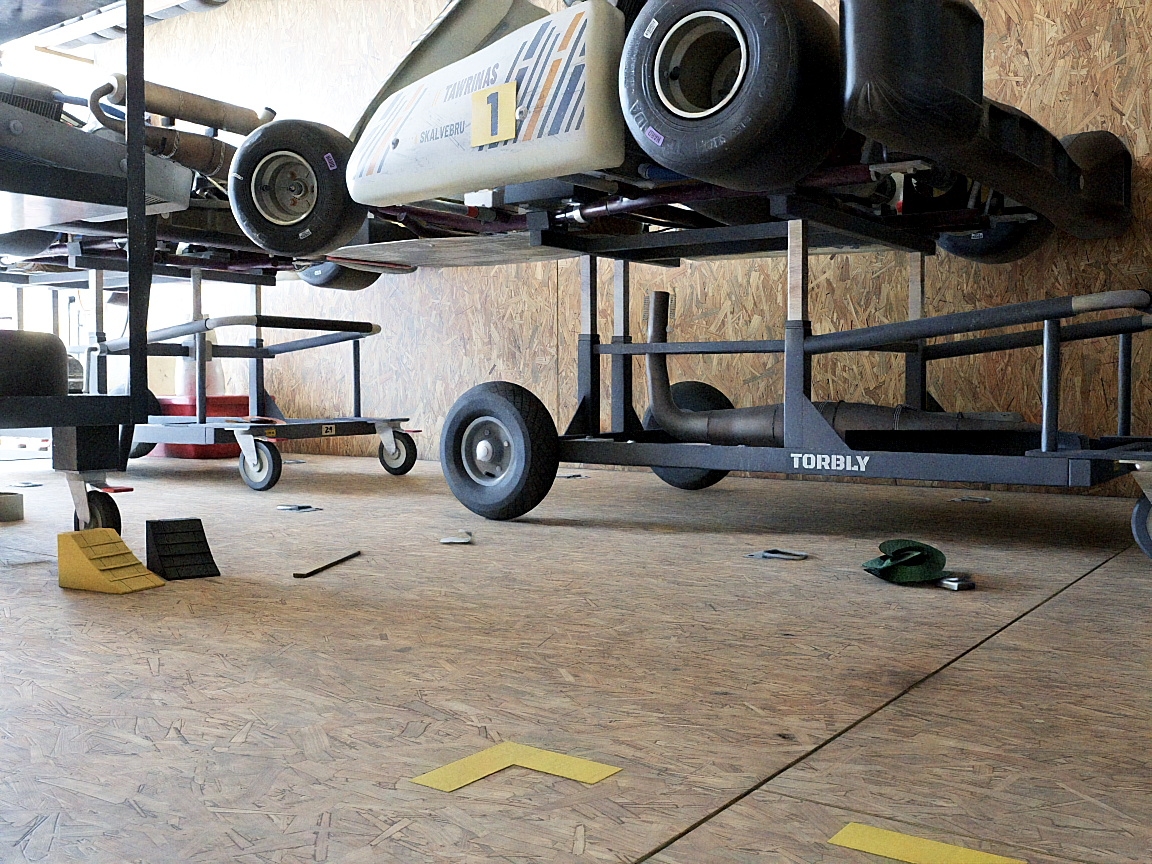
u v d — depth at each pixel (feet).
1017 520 6.836
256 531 6.404
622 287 7.960
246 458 8.792
